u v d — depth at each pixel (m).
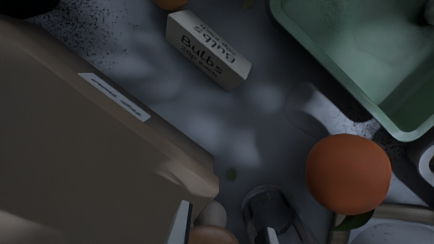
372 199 0.272
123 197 0.271
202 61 0.329
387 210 0.395
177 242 0.095
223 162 0.386
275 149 0.383
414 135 0.323
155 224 0.278
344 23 0.343
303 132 0.378
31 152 0.260
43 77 0.245
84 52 0.352
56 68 0.251
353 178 0.269
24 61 0.242
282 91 0.366
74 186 0.268
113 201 0.272
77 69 0.302
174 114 0.371
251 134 0.378
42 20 0.342
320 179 0.291
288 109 0.371
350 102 0.370
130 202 0.272
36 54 0.246
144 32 0.348
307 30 0.345
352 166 0.272
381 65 0.355
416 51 0.352
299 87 0.365
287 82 0.363
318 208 0.404
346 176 0.272
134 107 0.324
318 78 0.363
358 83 0.360
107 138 0.258
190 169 0.268
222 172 0.390
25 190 0.269
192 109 0.369
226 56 0.309
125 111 0.281
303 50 0.355
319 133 0.379
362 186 0.267
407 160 0.390
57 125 0.255
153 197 0.272
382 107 0.367
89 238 0.281
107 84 0.328
